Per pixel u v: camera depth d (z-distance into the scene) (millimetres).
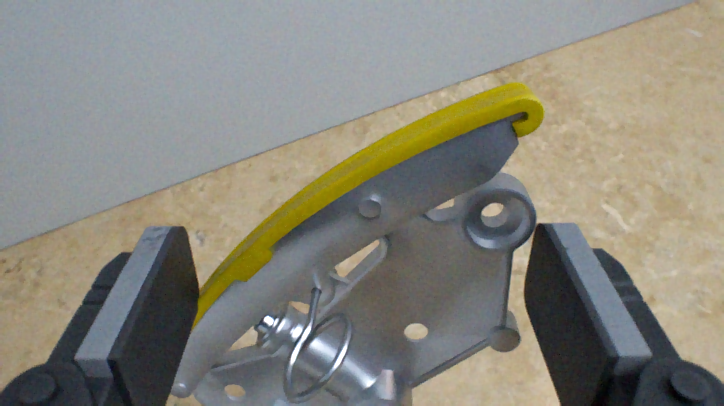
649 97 432
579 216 368
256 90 366
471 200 106
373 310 121
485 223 112
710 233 355
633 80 444
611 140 406
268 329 121
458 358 125
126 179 375
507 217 110
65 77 298
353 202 104
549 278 101
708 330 316
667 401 68
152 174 382
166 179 391
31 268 362
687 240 353
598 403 81
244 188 394
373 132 421
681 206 369
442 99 439
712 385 69
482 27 411
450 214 109
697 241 352
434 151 98
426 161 99
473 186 101
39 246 372
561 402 94
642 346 77
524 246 356
